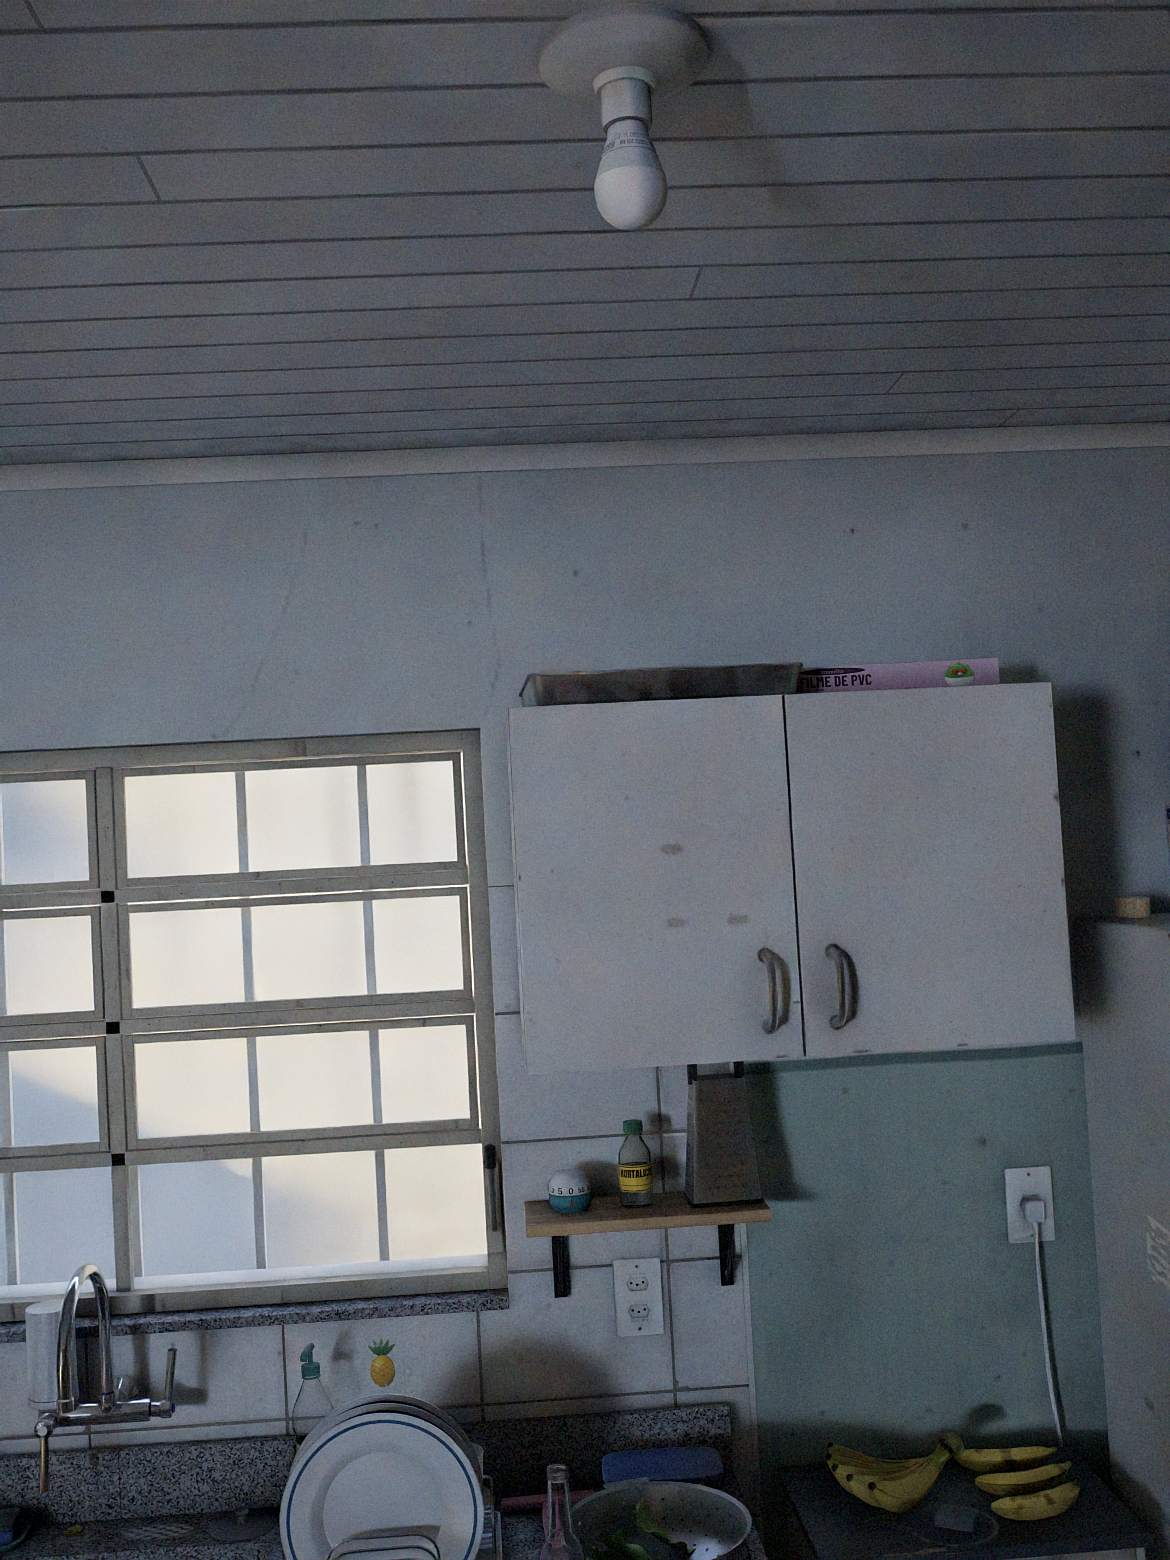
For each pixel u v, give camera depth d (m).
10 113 1.238
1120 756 2.365
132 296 1.649
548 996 1.978
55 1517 2.186
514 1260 2.272
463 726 2.310
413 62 1.194
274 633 2.302
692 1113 2.193
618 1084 2.295
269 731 2.294
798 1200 2.300
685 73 1.195
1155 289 1.795
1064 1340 2.312
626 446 2.344
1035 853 2.024
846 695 2.021
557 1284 2.260
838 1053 1.995
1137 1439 2.149
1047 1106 2.329
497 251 1.581
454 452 2.328
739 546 2.349
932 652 2.357
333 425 2.180
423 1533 1.874
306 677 2.301
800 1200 2.301
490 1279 2.290
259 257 1.562
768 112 1.308
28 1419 2.220
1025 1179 2.313
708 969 1.991
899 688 2.143
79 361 1.848
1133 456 2.392
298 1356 2.247
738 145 1.367
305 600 2.307
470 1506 1.868
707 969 1.991
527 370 1.978
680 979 1.988
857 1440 2.286
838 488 2.363
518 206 1.473
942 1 1.145
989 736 2.029
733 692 2.041
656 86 1.203
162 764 2.325
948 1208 2.312
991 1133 2.322
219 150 1.323
